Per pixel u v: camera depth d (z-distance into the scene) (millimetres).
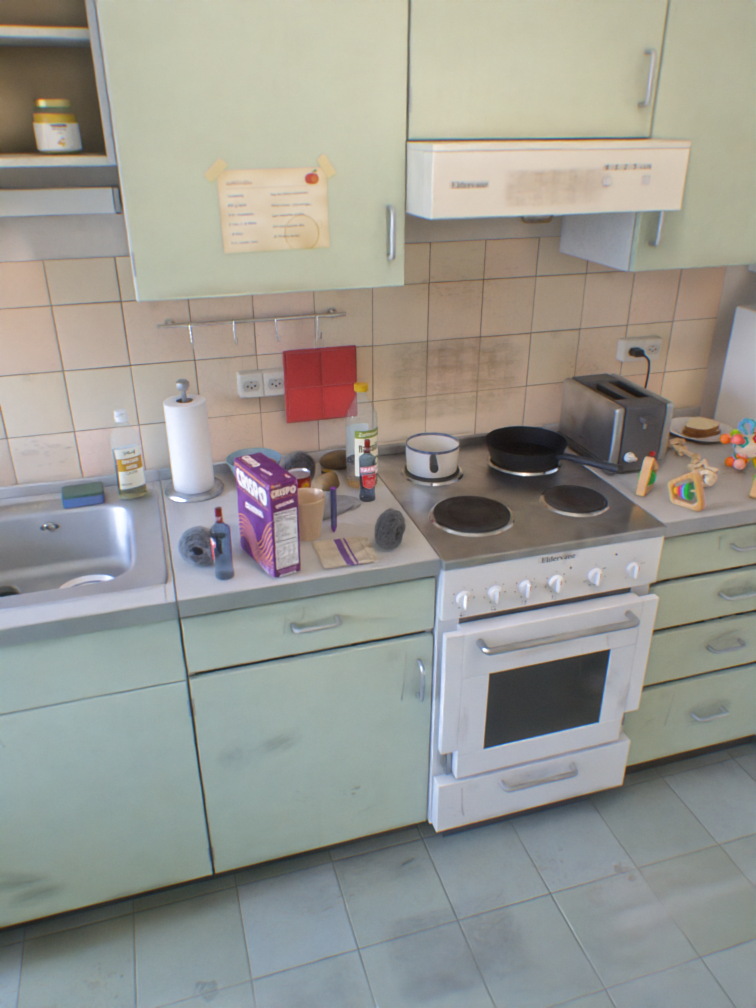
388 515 1651
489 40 1490
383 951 1811
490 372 2173
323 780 1855
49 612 1476
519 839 2092
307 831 1912
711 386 2427
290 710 1735
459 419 2208
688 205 1760
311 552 1679
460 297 2053
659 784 2264
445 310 2056
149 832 1765
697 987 1734
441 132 1536
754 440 2003
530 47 1517
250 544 1624
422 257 1977
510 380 2203
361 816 1945
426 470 1987
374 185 1541
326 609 1647
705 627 2020
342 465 2066
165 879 1841
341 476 2037
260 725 1728
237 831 1843
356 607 1668
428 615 1735
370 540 1726
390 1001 1708
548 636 1740
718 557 1925
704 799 2214
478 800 1972
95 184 1701
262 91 1414
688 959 1792
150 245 1469
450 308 2058
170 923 1876
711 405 2458
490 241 2012
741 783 2267
